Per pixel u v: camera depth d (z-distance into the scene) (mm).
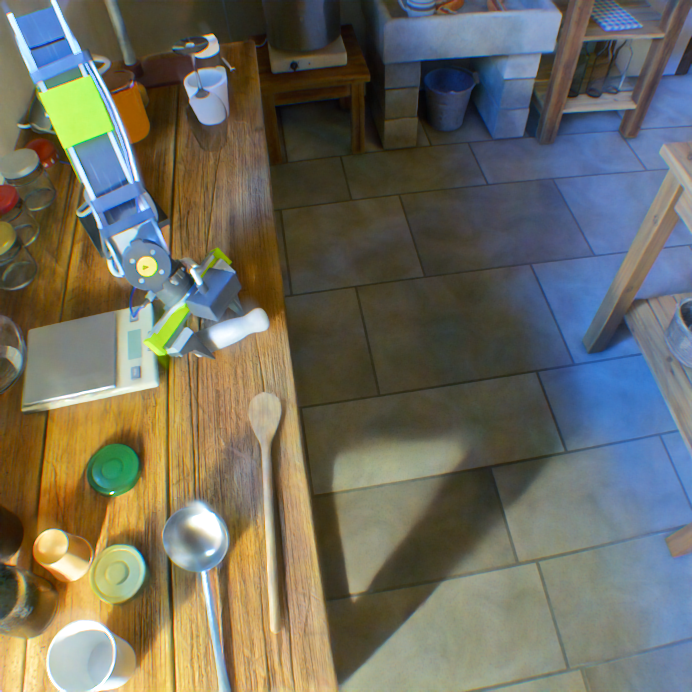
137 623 687
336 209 2328
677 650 1416
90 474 782
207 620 689
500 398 1845
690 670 1388
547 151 2515
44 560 676
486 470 1715
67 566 688
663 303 1776
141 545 741
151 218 744
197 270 765
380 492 1688
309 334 1997
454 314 2029
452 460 1736
